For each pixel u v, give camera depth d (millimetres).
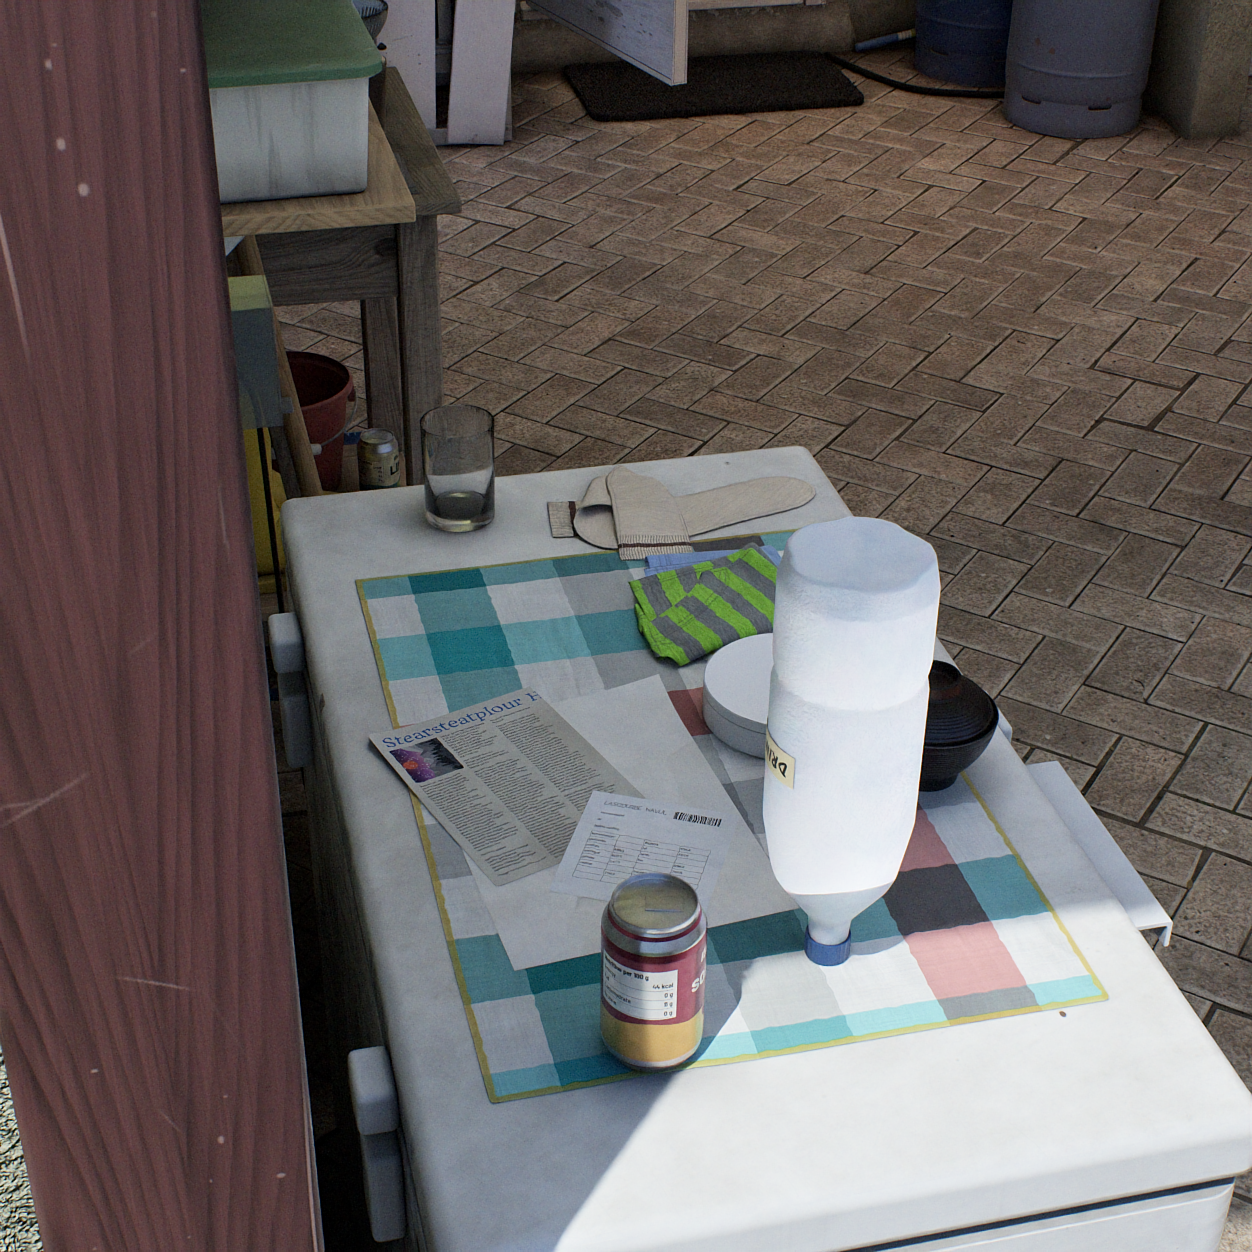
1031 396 4086
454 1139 1265
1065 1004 1371
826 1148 1261
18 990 804
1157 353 4269
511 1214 1215
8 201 641
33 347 668
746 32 5906
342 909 1707
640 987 1264
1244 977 2649
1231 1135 1288
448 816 1534
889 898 1460
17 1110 839
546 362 4196
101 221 651
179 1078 848
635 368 4184
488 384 4106
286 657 1795
